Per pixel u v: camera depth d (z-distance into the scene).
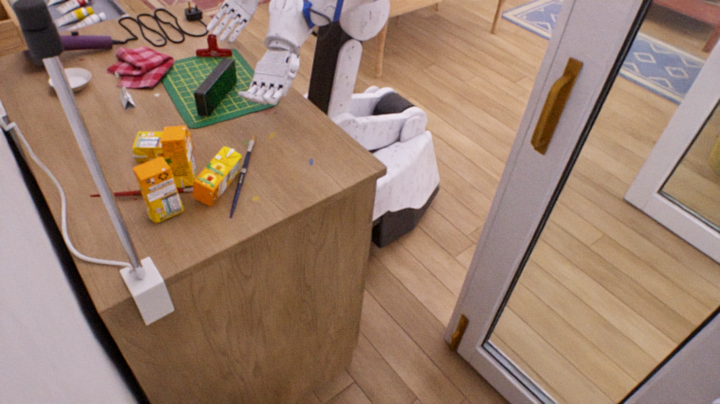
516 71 3.017
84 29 1.378
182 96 1.166
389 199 1.773
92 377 0.510
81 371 0.454
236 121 1.113
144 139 0.989
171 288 0.843
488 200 2.201
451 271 1.911
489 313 1.426
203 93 1.071
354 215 1.080
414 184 1.859
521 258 1.244
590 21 0.844
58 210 0.897
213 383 1.124
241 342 1.095
